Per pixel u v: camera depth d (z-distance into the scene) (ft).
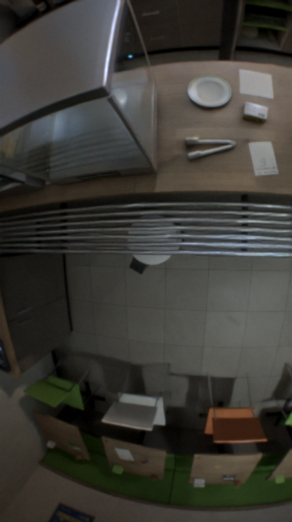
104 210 4.460
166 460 4.844
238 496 3.388
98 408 6.899
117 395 6.553
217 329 5.470
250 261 5.068
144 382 6.209
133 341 6.066
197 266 5.381
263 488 3.446
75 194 2.654
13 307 3.815
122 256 5.785
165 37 3.837
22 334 4.013
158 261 3.576
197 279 5.423
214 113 2.136
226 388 5.633
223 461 3.384
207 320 5.499
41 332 4.723
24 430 4.388
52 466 4.401
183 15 2.945
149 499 3.627
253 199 2.904
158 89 2.227
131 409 4.030
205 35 3.636
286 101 1.889
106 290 6.029
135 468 4.026
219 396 5.719
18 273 4.026
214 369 5.635
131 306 5.921
